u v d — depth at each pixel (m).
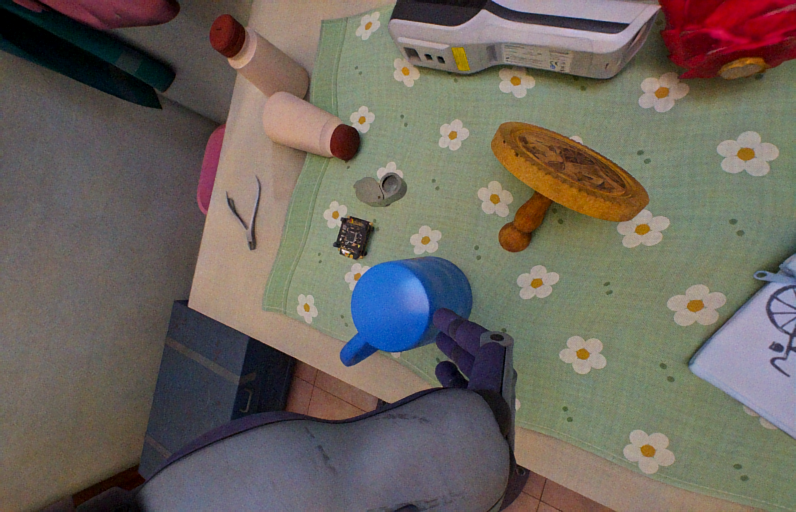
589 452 0.272
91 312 1.165
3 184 0.905
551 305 0.288
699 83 0.253
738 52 0.204
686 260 0.251
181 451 0.079
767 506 0.225
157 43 0.774
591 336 0.274
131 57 0.808
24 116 0.910
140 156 1.184
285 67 0.381
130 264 1.240
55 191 1.004
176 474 0.072
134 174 1.180
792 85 0.231
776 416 0.218
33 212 0.972
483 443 0.102
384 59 0.372
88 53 0.827
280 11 0.446
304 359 0.403
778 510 0.223
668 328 0.253
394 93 0.364
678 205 0.254
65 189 1.023
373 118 0.374
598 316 0.273
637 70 0.270
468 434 0.100
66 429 1.183
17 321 0.998
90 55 0.833
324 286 0.390
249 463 0.074
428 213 0.340
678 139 0.257
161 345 1.428
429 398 0.106
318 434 0.085
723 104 0.246
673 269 0.254
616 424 0.263
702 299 0.246
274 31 0.449
